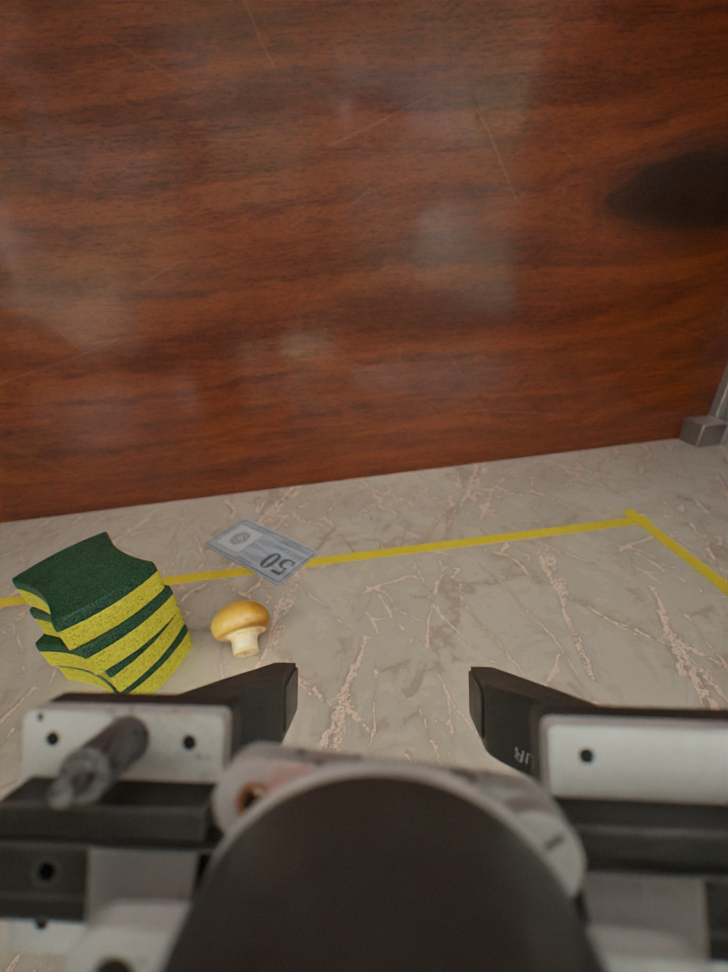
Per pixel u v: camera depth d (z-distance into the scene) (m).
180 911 0.059
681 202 0.491
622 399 0.612
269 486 0.612
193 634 0.386
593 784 0.079
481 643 0.353
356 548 0.478
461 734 0.290
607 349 0.570
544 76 0.418
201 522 0.551
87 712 0.086
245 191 0.435
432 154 0.438
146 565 0.306
